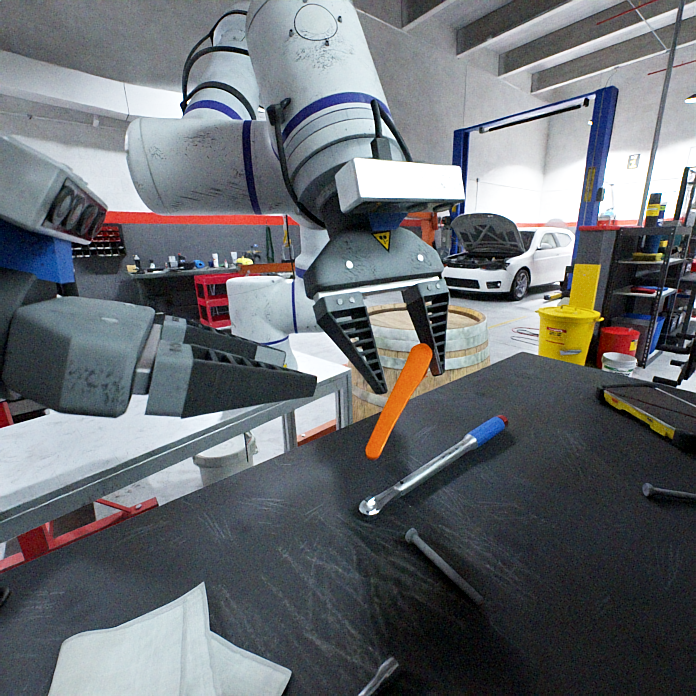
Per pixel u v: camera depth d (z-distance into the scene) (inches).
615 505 20.01
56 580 16.10
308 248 35.84
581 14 305.65
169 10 191.11
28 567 16.77
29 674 12.61
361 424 29.09
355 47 10.38
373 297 305.77
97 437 28.64
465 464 23.79
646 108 389.49
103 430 29.69
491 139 393.55
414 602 14.88
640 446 25.50
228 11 26.49
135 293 203.18
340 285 9.83
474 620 14.15
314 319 37.75
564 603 14.74
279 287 37.35
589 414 30.13
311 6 10.11
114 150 188.46
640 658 12.80
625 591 15.20
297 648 13.28
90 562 16.97
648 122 390.40
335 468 23.59
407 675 12.41
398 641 13.45
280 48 10.20
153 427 30.03
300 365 44.12
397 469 23.39
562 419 29.38
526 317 222.67
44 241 5.57
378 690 11.62
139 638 13.55
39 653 13.25
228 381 5.74
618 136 412.90
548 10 268.76
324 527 18.80
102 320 5.40
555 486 21.59
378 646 13.30
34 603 15.09
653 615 14.23
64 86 160.54
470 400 33.02
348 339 9.58
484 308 252.18
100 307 6.63
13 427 30.41
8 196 4.41
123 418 31.64
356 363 10.04
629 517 19.15
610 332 131.20
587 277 132.20
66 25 167.77
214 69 19.40
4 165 4.35
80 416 32.14
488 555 17.01
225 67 19.65
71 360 4.56
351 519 19.31
